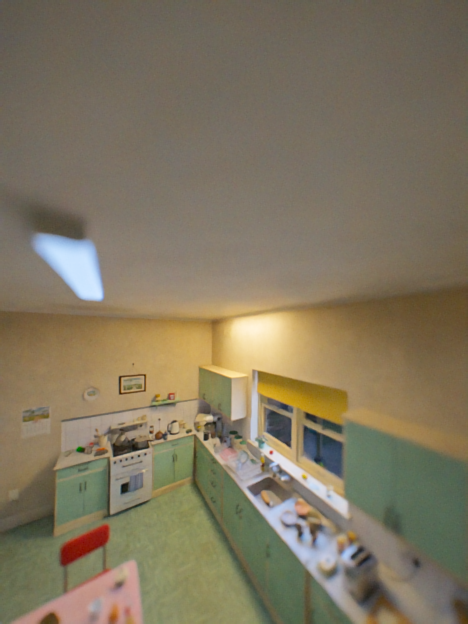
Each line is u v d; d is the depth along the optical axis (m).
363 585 1.402
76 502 2.898
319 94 0.334
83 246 0.711
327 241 0.840
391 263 1.077
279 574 1.916
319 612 1.544
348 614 1.343
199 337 4.410
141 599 2.117
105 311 3.302
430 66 0.299
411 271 1.201
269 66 0.300
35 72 0.310
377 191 0.553
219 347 4.228
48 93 0.337
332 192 0.558
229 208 0.632
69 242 0.690
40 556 2.518
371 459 1.456
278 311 2.715
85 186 0.545
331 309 2.064
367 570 1.432
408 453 1.275
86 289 1.358
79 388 3.299
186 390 4.260
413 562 1.443
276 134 0.401
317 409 2.294
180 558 2.512
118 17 0.256
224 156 0.451
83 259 0.826
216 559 2.505
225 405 3.344
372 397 1.731
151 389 3.889
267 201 0.598
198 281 1.465
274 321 2.792
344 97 0.338
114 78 0.316
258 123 0.380
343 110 0.357
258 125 0.384
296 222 0.705
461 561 1.078
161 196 0.581
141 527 2.915
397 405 1.578
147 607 2.055
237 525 2.562
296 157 0.451
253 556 2.268
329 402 2.169
